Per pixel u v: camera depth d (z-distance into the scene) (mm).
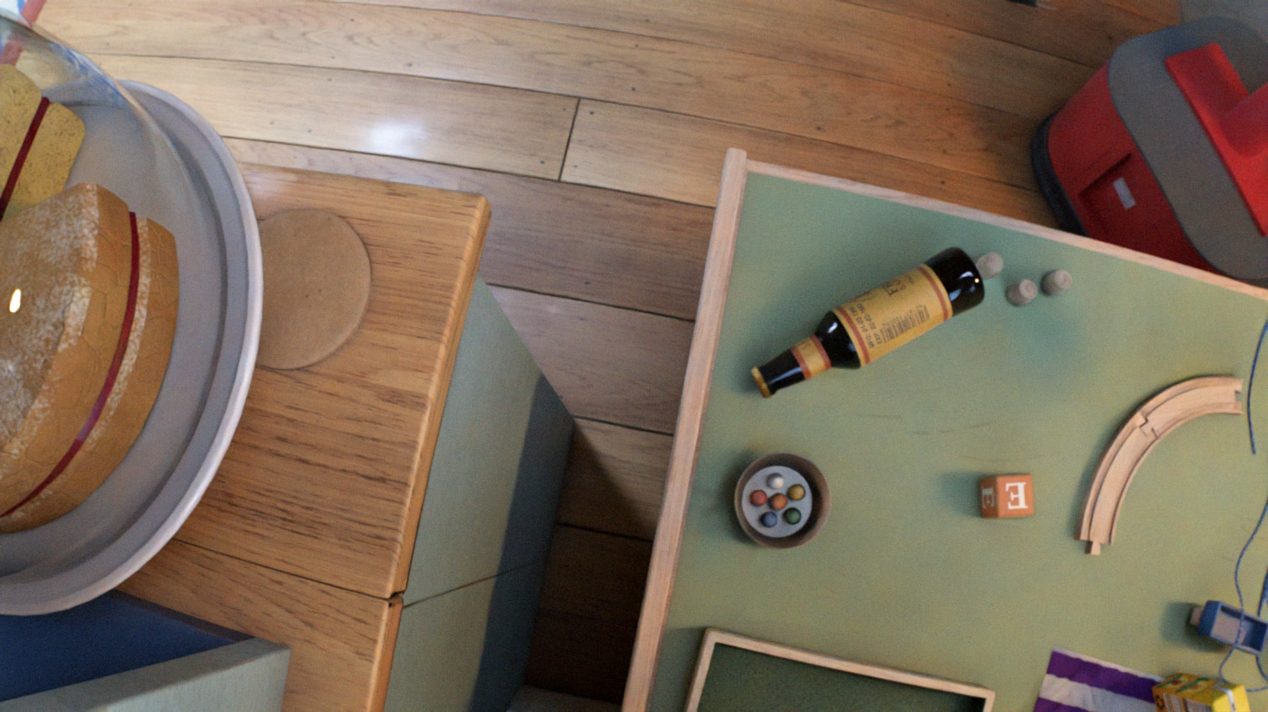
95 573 289
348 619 380
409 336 410
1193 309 751
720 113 1400
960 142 1396
